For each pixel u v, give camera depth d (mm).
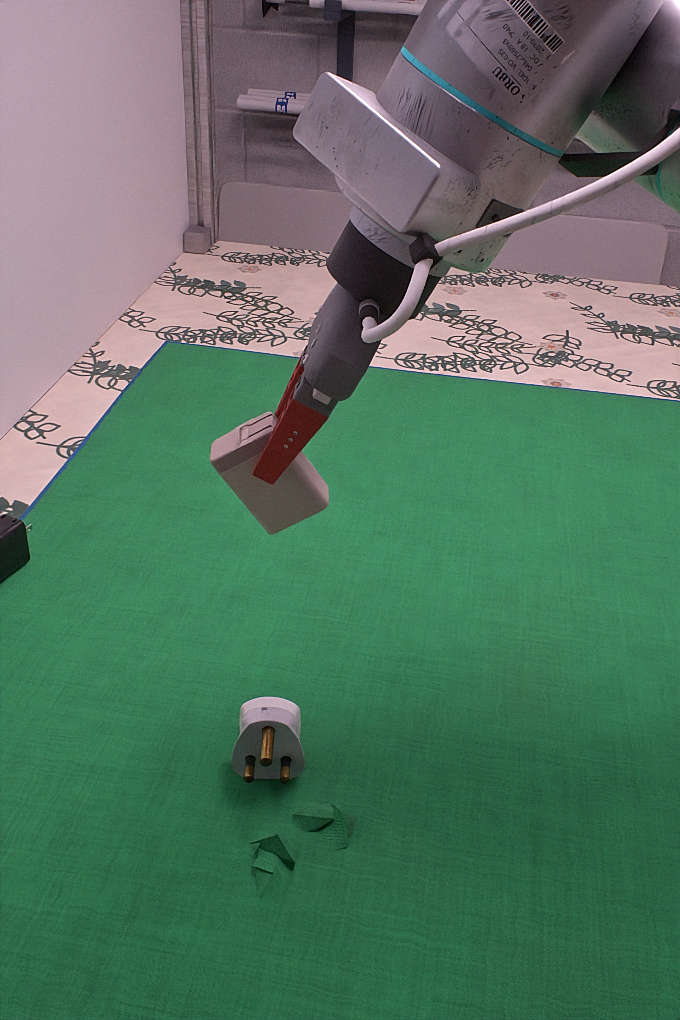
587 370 1372
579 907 653
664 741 783
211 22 1570
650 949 630
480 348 1419
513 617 904
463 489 1089
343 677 827
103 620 874
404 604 913
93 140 1282
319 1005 589
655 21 495
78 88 1220
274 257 1705
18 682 804
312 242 2765
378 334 488
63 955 608
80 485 1059
